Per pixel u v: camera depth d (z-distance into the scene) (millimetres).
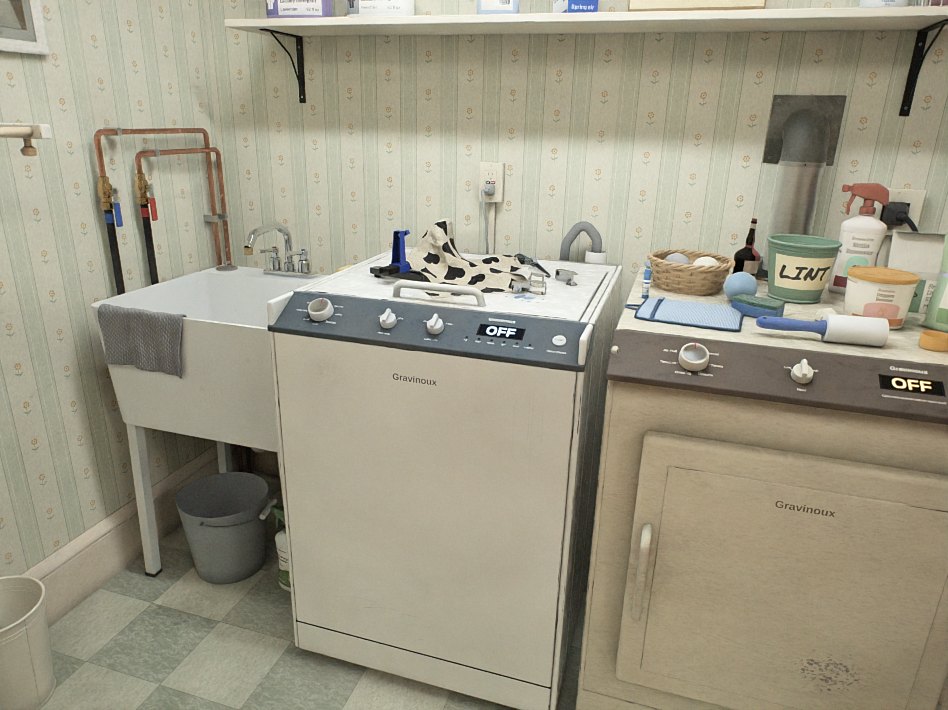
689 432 1244
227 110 2183
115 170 1851
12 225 1585
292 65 2067
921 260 1500
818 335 1276
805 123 1609
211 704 1583
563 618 1448
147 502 1926
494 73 1893
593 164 1889
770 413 1187
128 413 1800
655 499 1258
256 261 2332
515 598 1455
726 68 1715
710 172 1803
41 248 1665
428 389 1356
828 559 1190
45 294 1691
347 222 2178
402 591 1547
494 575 1453
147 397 1755
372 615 1600
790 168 1639
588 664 1482
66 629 1798
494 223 2020
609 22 1571
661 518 1265
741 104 1731
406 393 1375
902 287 1284
